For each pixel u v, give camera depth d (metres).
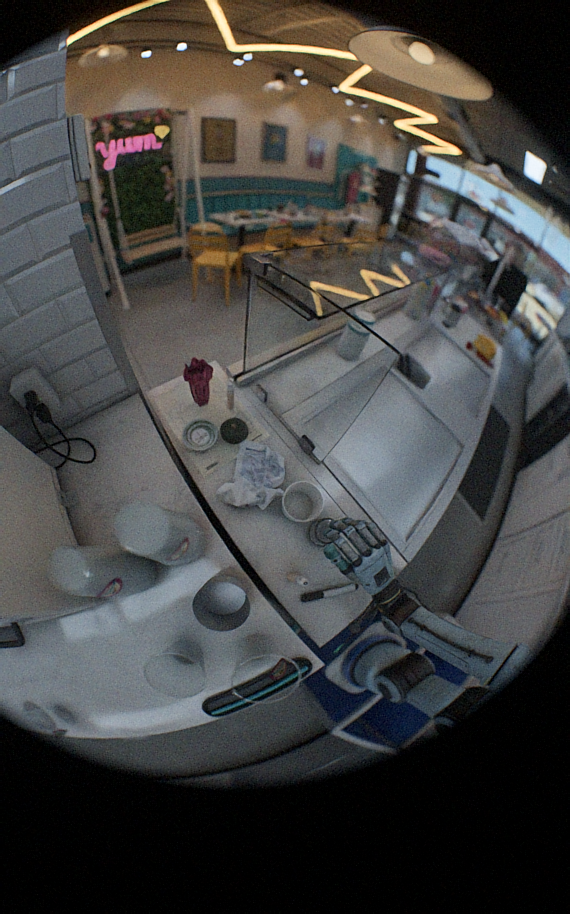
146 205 2.437
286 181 3.157
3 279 0.259
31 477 0.346
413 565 0.991
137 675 0.218
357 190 3.539
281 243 3.541
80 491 0.462
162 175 2.232
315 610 0.380
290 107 1.990
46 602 0.178
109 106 1.167
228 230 2.970
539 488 0.719
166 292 2.682
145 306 2.503
